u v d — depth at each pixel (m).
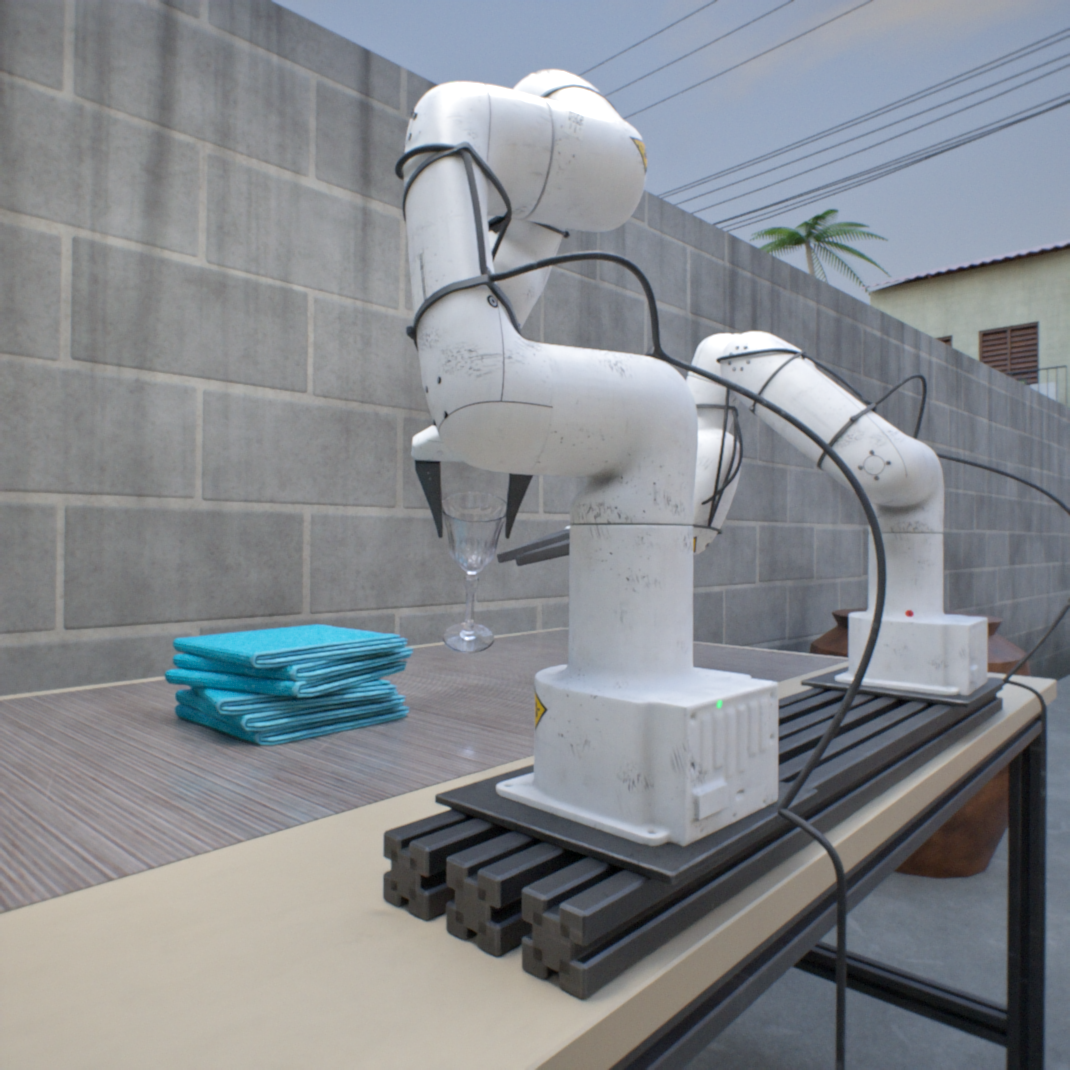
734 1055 1.448
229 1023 0.341
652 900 0.400
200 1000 0.358
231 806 0.612
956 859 2.191
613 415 0.465
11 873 0.487
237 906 0.449
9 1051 0.320
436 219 0.472
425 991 0.367
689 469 0.491
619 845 0.424
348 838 0.552
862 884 0.615
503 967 0.388
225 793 0.642
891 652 0.883
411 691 1.073
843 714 0.442
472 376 0.439
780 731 0.703
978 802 2.123
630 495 0.478
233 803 0.619
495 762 0.738
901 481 0.825
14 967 0.383
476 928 0.405
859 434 0.837
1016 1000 1.186
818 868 0.527
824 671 1.267
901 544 0.899
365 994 0.364
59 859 0.509
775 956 0.504
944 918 1.979
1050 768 3.293
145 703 0.982
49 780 0.671
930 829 0.750
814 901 0.546
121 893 0.464
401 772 0.704
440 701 1.009
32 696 1.017
